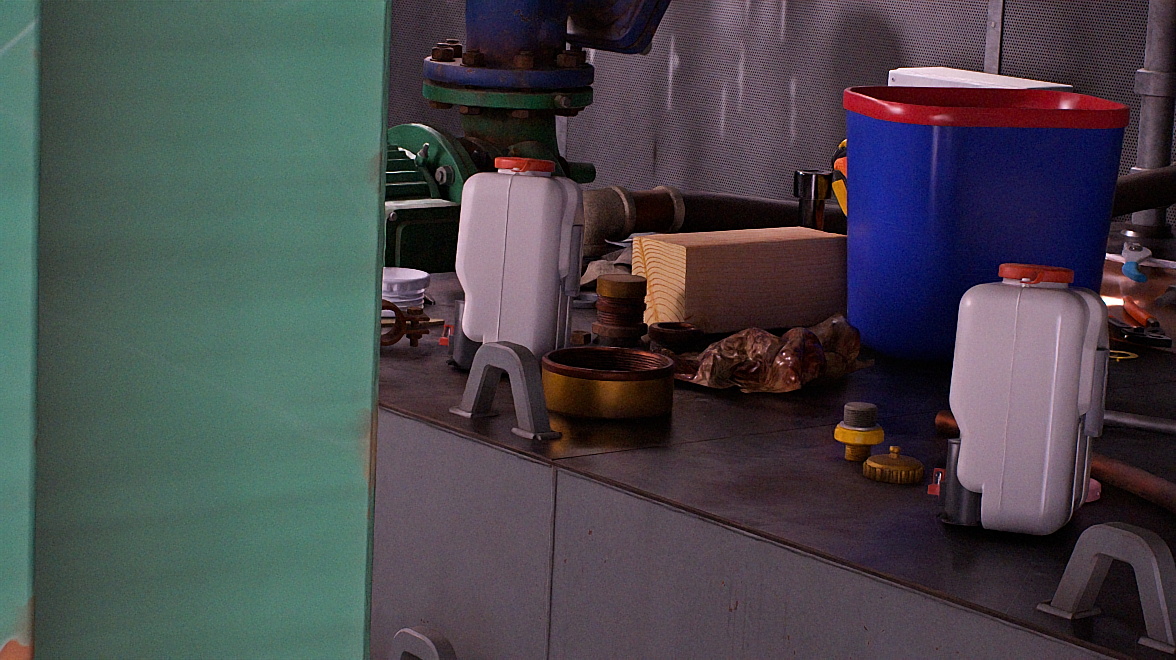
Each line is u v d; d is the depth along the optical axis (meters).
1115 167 2.713
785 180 4.494
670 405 2.439
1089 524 2.126
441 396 2.469
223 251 0.183
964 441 2.069
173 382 0.182
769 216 3.253
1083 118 2.671
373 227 0.189
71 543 0.179
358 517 0.192
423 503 2.405
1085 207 2.697
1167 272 3.333
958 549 2.035
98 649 0.182
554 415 2.414
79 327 0.177
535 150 3.361
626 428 2.377
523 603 2.303
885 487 2.212
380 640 2.472
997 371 2.057
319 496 0.190
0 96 0.155
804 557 2.032
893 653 1.966
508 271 2.537
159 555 0.183
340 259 0.188
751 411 2.467
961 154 2.650
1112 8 3.940
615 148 4.825
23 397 0.159
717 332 2.802
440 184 3.277
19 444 0.159
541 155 3.356
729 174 4.598
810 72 4.430
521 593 2.304
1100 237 2.720
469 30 3.371
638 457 2.274
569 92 3.345
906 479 2.226
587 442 2.319
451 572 2.380
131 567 0.182
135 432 0.181
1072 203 2.691
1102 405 2.098
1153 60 3.596
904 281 2.684
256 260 0.184
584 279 3.085
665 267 2.795
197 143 0.180
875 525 2.093
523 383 2.334
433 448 2.388
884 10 4.292
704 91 4.632
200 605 0.186
